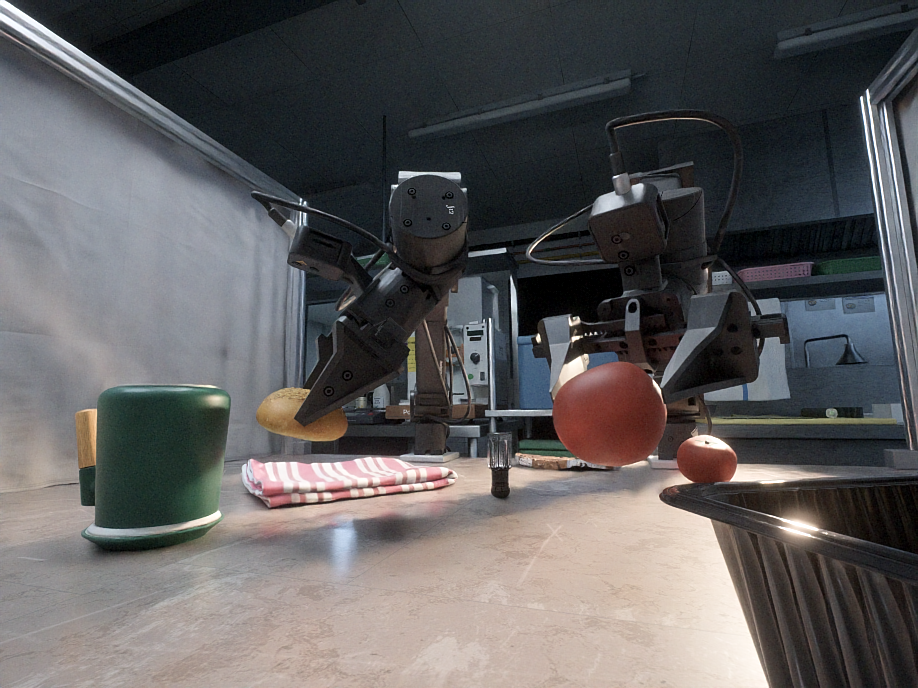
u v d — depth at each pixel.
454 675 0.164
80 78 0.653
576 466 0.744
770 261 3.388
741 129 2.792
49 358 0.610
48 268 0.615
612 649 0.181
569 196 3.720
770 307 1.663
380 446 2.016
